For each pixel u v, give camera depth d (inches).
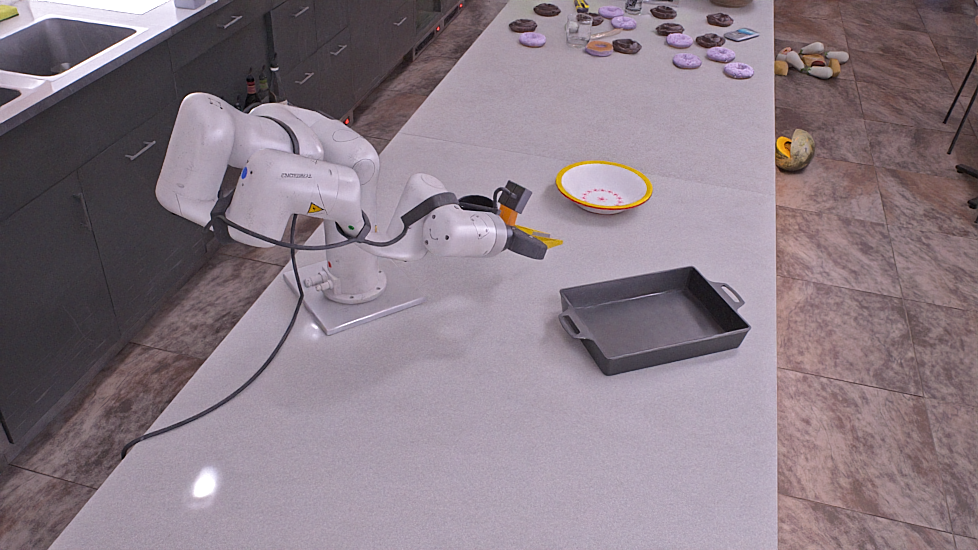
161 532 45.50
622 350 59.29
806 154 163.10
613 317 62.32
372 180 57.41
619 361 56.36
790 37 232.90
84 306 103.62
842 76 210.76
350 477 49.18
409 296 62.77
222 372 56.00
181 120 46.44
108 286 107.47
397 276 64.78
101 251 104.80
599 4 123.15
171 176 47.17
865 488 101.41
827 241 146.86
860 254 143.90
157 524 45.91
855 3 261.54
